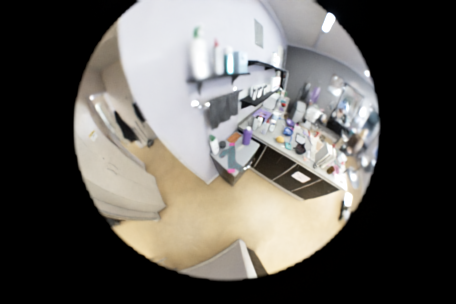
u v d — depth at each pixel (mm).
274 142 778
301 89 1882
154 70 215
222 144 830
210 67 415
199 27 160
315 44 560
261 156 975
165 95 313
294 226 389
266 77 1079
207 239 448
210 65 407
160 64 221
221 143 841
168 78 284
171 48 211
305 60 1261
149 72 203
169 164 1467
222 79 529
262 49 673
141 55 134
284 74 1524
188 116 471
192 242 361
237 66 439
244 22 325
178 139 480
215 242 414
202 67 301
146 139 1843
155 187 908
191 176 1310
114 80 529
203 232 542
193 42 209
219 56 320
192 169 722
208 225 650
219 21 241
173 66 270
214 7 148
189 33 212
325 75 999
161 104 316
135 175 620
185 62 300
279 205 786
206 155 803
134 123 1395
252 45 538
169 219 601
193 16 149
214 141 688
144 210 417
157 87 265
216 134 774
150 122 302
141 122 1553
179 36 194
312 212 421
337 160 379
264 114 1156
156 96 280
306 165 512
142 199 440
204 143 699
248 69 679
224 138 922
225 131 871
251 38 479
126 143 1774
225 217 767
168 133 408
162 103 318
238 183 1210
